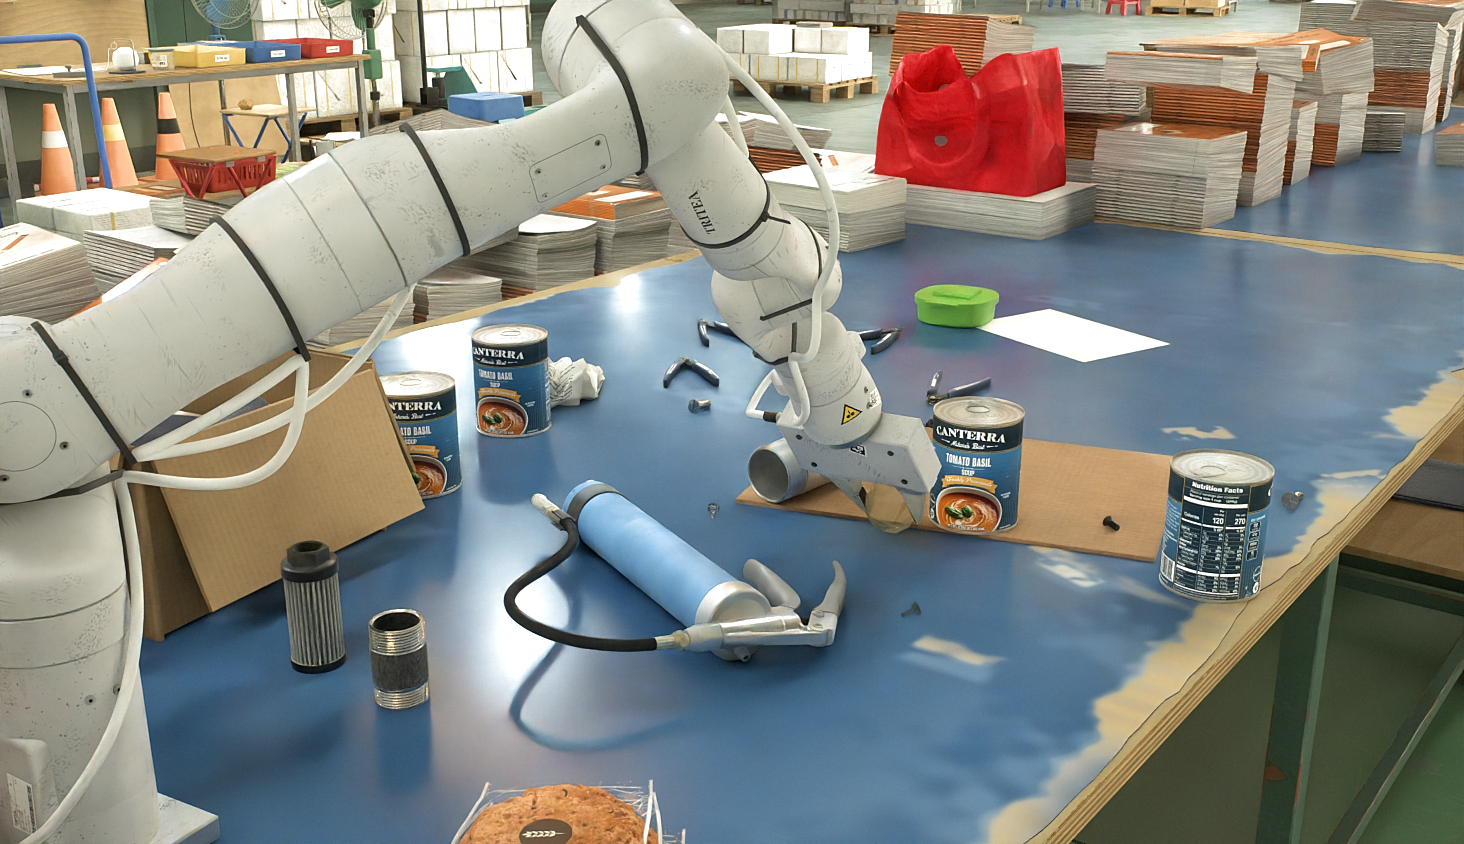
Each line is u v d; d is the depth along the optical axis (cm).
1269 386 192.7
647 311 229.6
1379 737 257.1
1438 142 368.5
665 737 109.6
